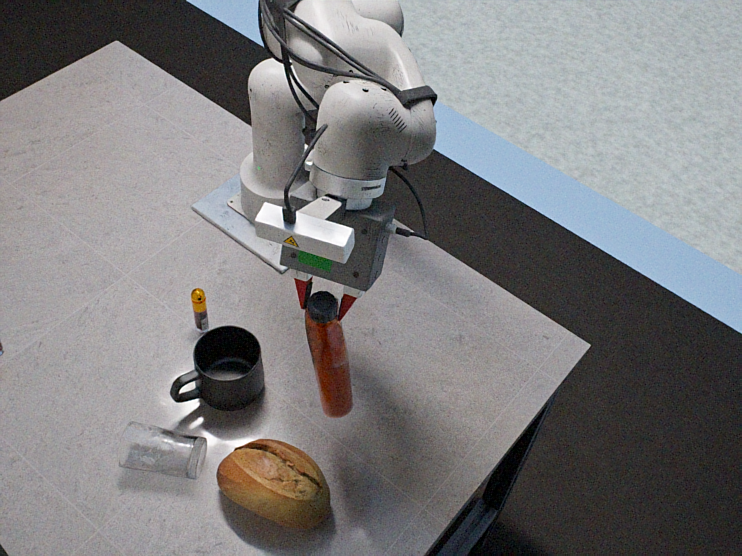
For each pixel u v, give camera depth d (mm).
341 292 1292
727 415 2121
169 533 1028
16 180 1383
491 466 1124
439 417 1166
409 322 1266
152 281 1274
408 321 1267
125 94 1544
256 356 1158
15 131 1457
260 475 1004
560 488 1951
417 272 1331
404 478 1102
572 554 1852
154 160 1441
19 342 1184
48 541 1009
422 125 829
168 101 1542
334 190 824
